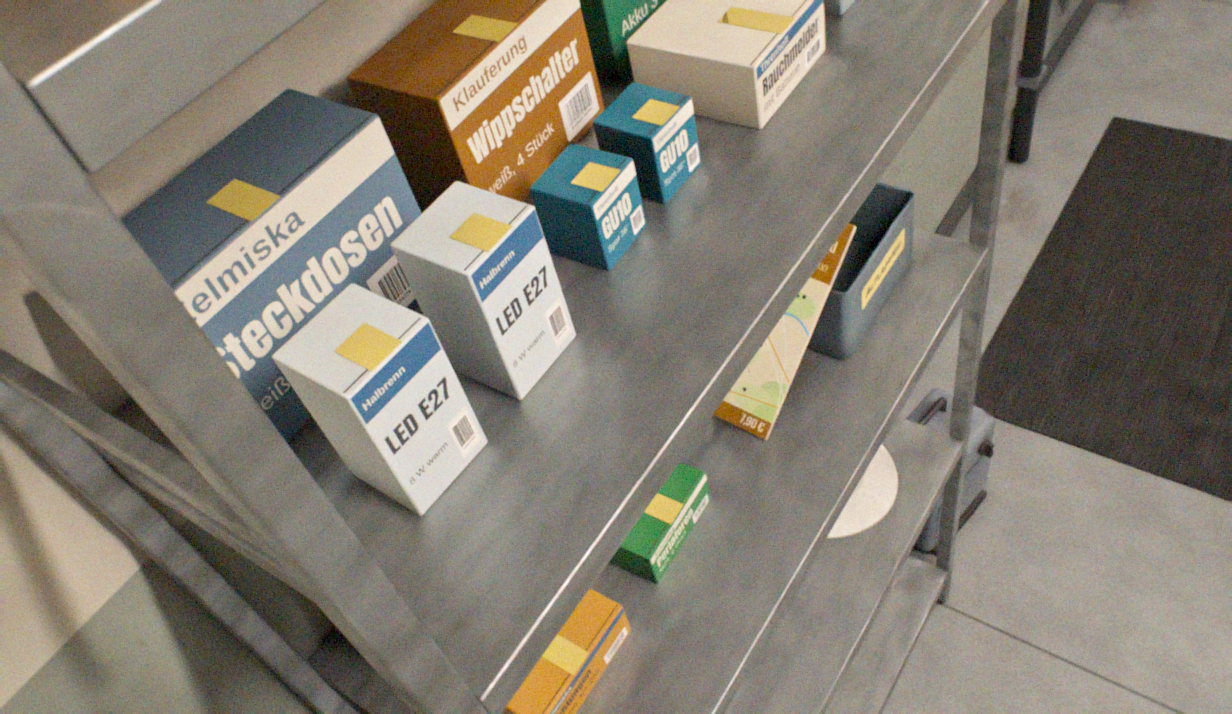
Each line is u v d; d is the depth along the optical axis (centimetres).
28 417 64.6
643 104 75.3
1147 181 254.6
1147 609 183.7
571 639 90.6
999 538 197.9
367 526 62.0
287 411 66.8
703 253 73.0
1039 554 194.3
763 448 106.7
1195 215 244.2
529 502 61.1
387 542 61.0
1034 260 244.2
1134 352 220.9
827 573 139.5
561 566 57.8
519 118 76.7
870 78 83.3
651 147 73.0
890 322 115.2
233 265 59.4
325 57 78.1
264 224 60.3
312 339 56.4
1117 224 246.7
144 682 83.5
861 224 121.0
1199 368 215.3
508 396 67.1
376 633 43.5
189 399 31.4
